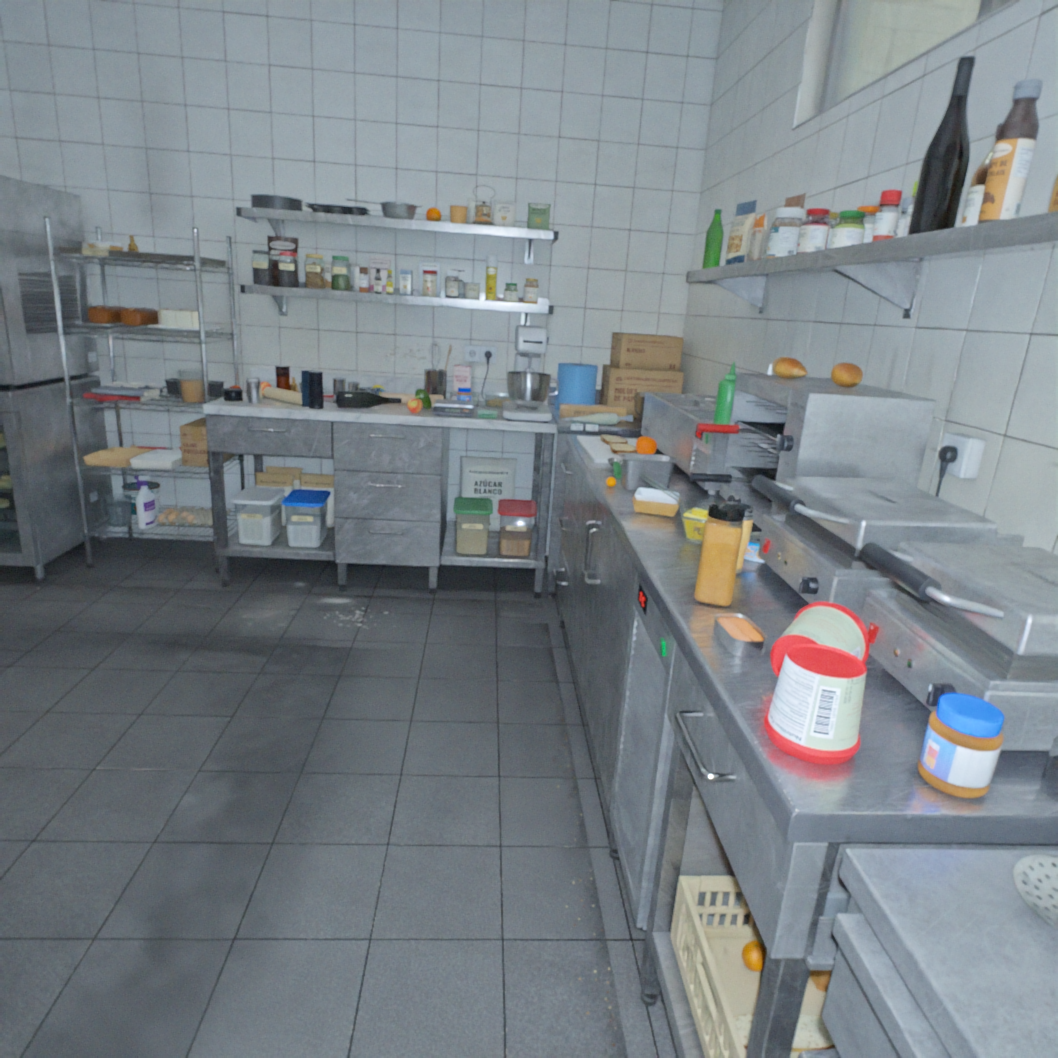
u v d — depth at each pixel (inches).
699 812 56.69
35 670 104.23
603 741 78.07
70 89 134.28
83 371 142.14
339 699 102.09
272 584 140.31
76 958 60.66
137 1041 54.38
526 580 151.18
